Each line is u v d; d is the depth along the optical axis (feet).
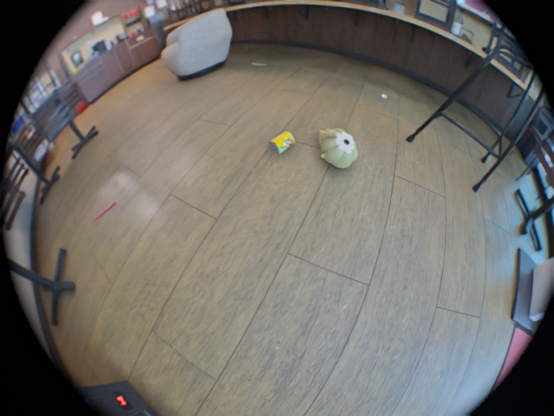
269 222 2.455
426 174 2.765
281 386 1.395
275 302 1.931
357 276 2.027
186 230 2.436
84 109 7.409
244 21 6.770
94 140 4.323
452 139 3.315
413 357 1.391
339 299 1.905
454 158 2.978
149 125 4.068
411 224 2.313
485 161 2.861
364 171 2.830
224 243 2.324
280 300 1.941
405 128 3.441
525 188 2.455
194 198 2.711
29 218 2.313
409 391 1.134
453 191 2.554
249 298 1.961
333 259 2.158
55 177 3.411
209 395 1.289
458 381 0.970
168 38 4.690
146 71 8.258
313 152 3.077
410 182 2.687
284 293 1.981
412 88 4.684
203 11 5.625
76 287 1.836
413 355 1.406
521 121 2.693
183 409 1.112
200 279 2.080
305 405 1.241
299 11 4.901
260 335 1.733
